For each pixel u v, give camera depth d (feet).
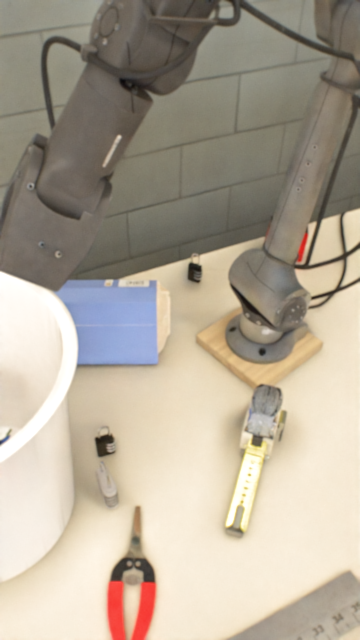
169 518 2.226
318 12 1.877
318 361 2.817
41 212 1.674
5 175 5.416
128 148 5.814
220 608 1.989
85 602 1.998
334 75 1.942
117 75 1.455
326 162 2.159
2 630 1.928
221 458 2.420
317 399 2.650
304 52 5.980
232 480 2.347
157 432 2.510
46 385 2.196
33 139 1.730
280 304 2.427
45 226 1.687
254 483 2.309
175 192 6.452
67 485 2.048
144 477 2.352
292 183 2.224
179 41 1.496
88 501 2.272
